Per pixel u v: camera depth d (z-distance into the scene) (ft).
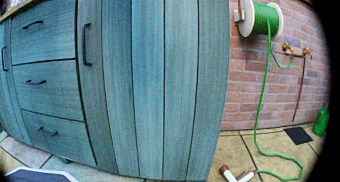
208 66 1.575
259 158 2.527
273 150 2.643
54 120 2.066
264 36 2.932
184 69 1.616
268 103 3.360
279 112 3.372
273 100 3.316
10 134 2.568
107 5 1.513
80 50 1.695
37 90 1.964
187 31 1.503
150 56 1.622
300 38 2.718
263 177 2.016
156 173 2.076
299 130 3.048
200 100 1.687
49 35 1.688
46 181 1.143
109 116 1.887
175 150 1.912
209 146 1.840
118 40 1.613
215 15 1.415
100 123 1.938
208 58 1.552
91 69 1.743
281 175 1.892
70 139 2.121
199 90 1.657
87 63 1.628
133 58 1.649
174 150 1.913
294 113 3.251
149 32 1.553
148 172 2.088
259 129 3.579
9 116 2.348
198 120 1.756
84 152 2.153
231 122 3.625
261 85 3.265
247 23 2.377
